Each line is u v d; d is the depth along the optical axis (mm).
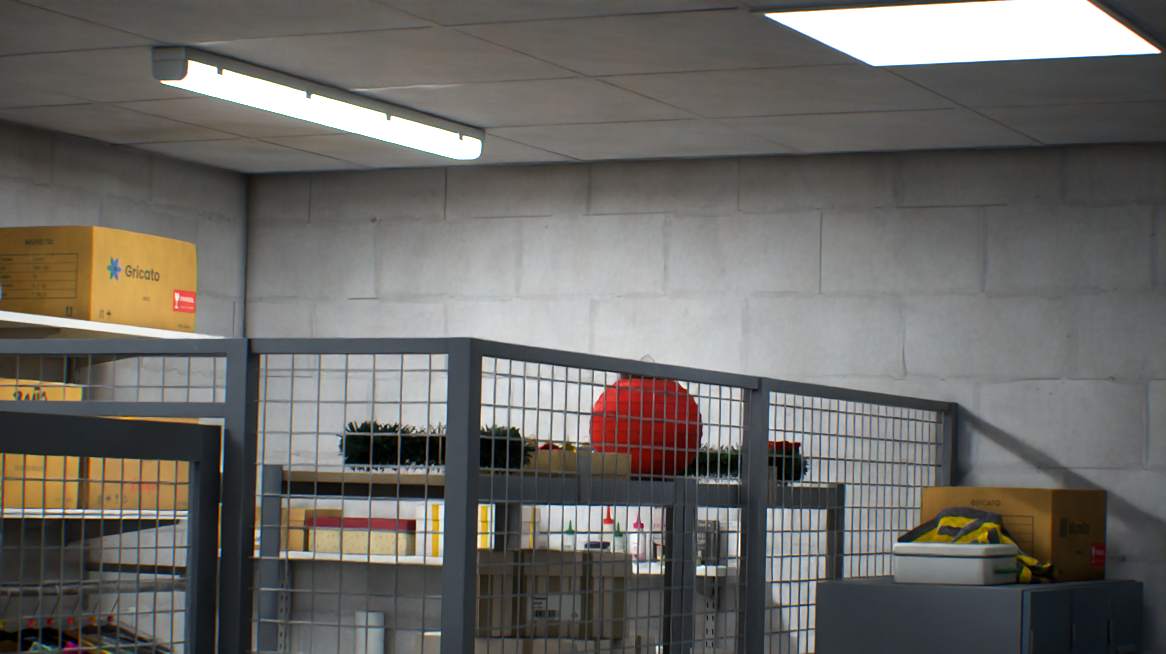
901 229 6285
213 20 4741
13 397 5630
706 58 5038
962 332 6204
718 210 6490
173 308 6184
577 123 5967
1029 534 5542
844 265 6341
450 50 5015
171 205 6753
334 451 6911
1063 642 5299
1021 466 6120
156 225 6694
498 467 4322
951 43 4763
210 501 4183
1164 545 5965
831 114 5721
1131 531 6000
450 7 4568
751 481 5089
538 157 6590
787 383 5231
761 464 5086
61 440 3810
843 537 5545
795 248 6398
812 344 6363
